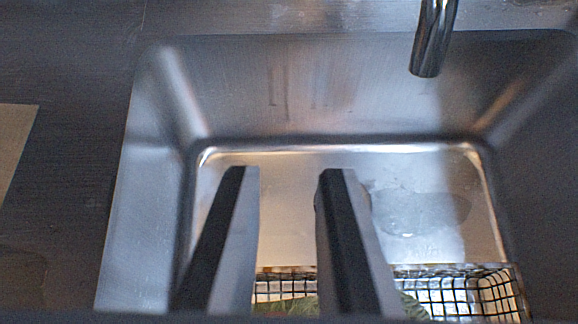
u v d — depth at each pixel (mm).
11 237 359
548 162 534
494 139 657
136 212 434
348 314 57
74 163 390
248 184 93
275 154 694
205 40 466
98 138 401
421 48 248
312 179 675
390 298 59
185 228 626
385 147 697
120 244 392
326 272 76
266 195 662
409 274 557
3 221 365
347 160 690
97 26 462
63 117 411
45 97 421
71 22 465
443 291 600
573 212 491
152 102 493
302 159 690
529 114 570
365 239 73
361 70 524
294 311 561
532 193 570
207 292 59
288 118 628
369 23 466
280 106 597
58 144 398
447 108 613
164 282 529
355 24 466
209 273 63
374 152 696
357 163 688
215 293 59
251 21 467
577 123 481
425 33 241
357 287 61
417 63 255
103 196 375
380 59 505
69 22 465
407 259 619
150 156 482
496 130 644
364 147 696
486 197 661
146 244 464
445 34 239
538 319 564
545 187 541
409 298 580
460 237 634
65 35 456
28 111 412
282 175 678
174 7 475
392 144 697
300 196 662
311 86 554
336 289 63
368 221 79
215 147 692
